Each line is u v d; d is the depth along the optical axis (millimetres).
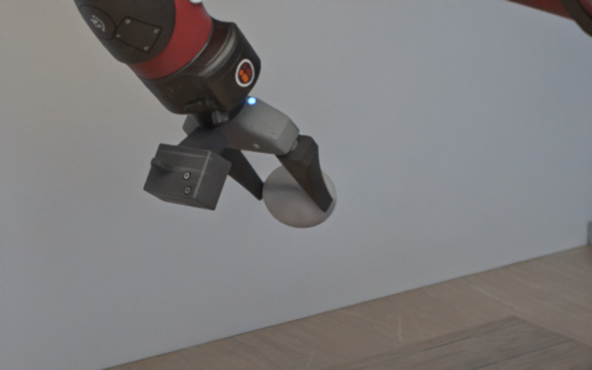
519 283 2104
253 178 1516
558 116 2164
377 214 2033
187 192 1361
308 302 2006
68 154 1772
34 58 1722
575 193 2217
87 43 1752
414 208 2064
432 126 2048
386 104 1999
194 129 1407
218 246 1911
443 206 2091
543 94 2140
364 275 2045
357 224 2019
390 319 1990
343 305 2038
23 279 1779
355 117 1977
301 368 1843
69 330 1827
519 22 2086
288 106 1918
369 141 1998
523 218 2174
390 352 1878
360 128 1985
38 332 1805
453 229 2110
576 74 2164
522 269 2159
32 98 1732
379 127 2001
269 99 1901
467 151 2090
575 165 2204
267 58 1885
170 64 1317
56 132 1758
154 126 1824
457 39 2036
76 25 1740
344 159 1983
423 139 2045
